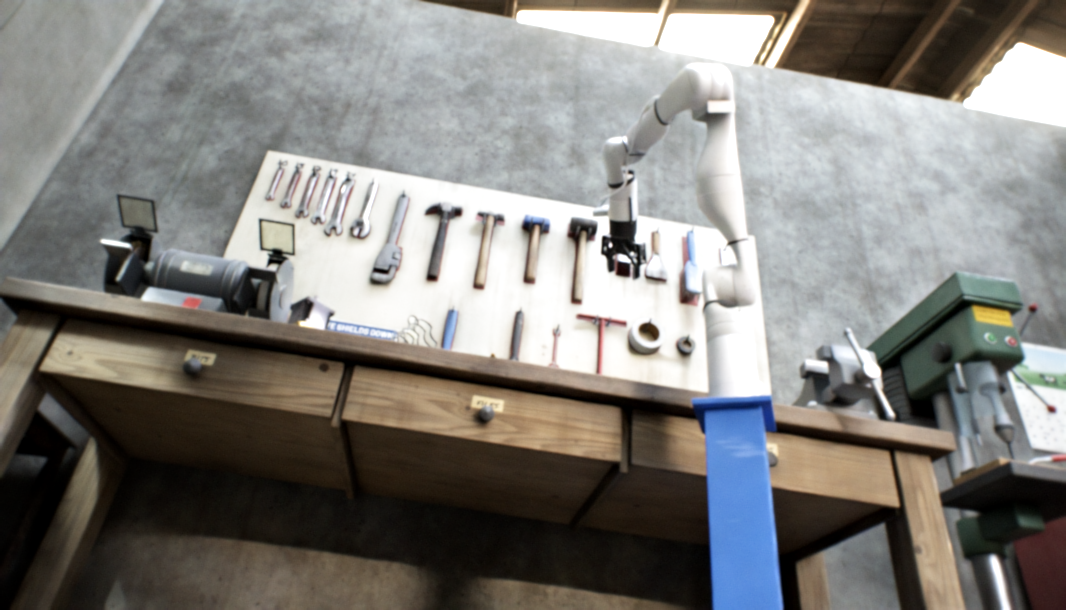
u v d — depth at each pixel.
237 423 1.534
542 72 3.012
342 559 1.843
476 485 1.705
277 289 1.625
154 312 1.434
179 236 2.317
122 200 2.365
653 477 1.521
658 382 2.237
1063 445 2.331
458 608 1.817
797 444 1.514
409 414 1.432
